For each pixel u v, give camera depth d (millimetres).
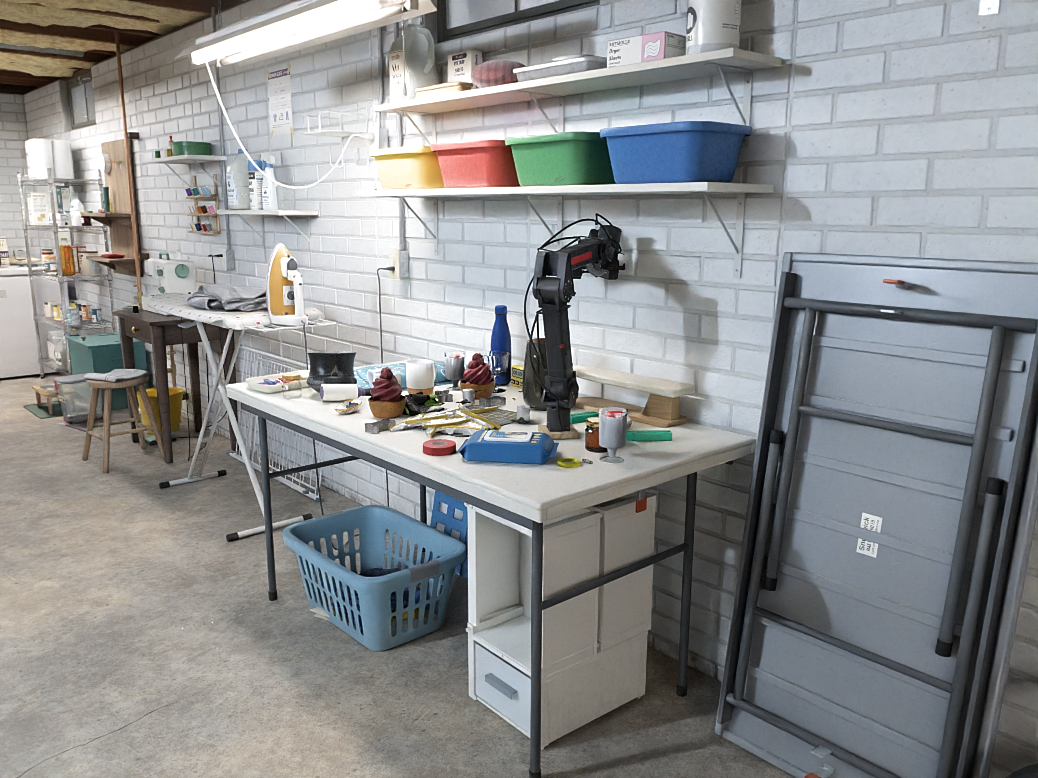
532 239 2714
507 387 2745
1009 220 1672
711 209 2190
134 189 5457
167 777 1979
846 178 1909
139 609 2805
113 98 5552
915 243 1814
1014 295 1647
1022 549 1624
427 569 2507
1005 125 1655
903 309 1765
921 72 1759
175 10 4359
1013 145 1649
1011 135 1649
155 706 2260
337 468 3924
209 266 4725
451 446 1995
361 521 2983
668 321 2345
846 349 1892
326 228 3692
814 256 1946
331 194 3625
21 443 4769
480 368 2552
